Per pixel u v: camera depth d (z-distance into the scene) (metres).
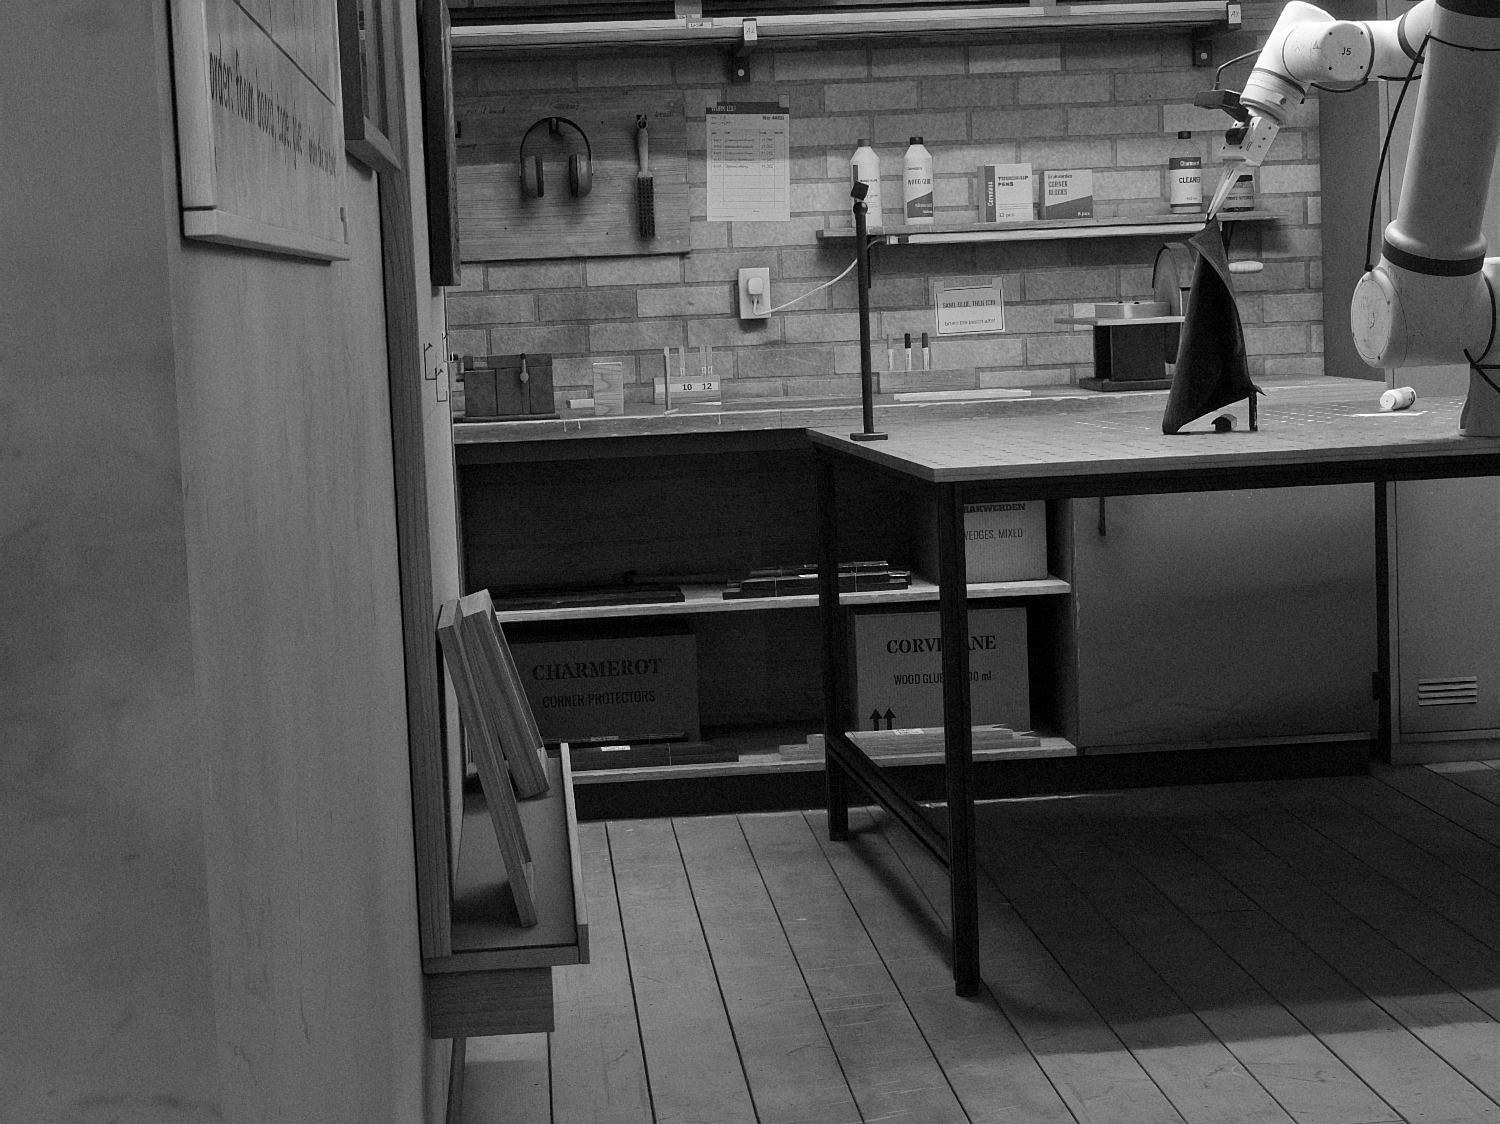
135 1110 1.142
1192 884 5.022
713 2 6.135
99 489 1.116
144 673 1.125
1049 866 5.224
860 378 6.368
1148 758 5.957
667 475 6.320
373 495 2.504
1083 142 6.360
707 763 5.876
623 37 5.966
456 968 2.972
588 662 6.058
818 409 5.713
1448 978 4.300
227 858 1.213
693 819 5.828
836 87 6.299
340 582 2.015
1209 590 5.850
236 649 1.292
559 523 6.309
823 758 5.875
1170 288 5.967
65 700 1.123
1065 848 5.382
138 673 1.125
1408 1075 3.803
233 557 1.299
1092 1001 4.253
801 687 6.394
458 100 6.228
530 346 6.295
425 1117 2.894
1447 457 4.333
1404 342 4.310
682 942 4.744
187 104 1.152
